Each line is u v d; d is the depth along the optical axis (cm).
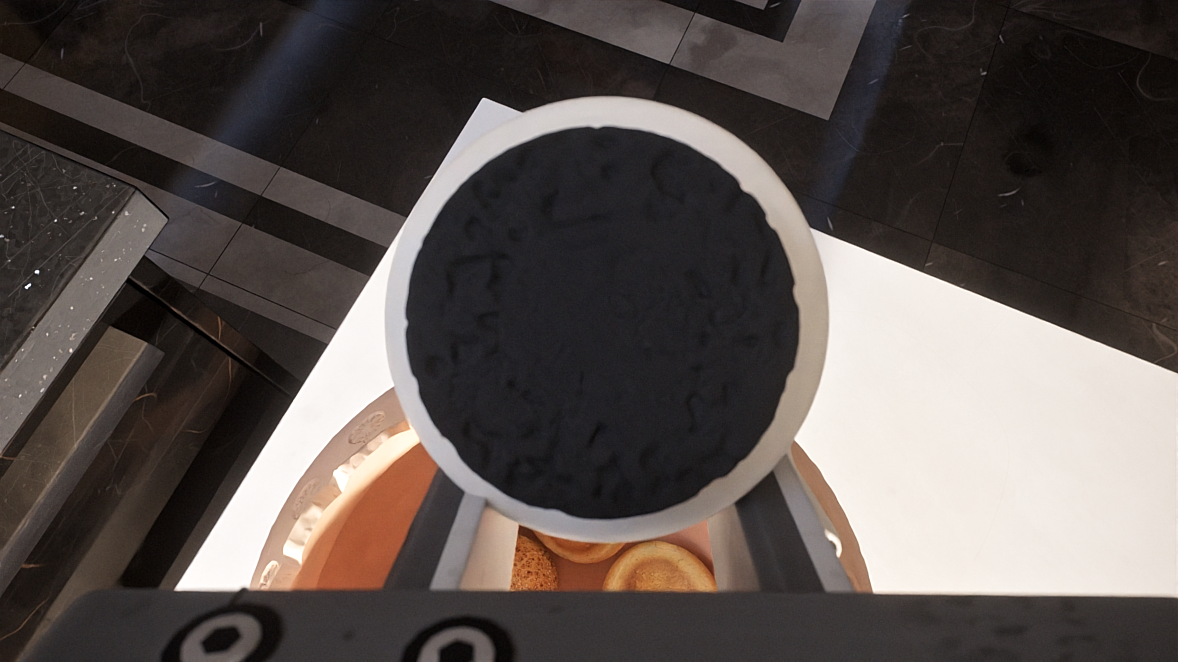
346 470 28.3
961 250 143.6
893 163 150.1
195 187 148.2
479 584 9.2
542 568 47.7
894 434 55.5
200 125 153.1
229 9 163.1
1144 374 57.0
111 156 150.5
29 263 43.3
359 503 43.3
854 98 155.4
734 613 6.1
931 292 59.3
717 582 11.6
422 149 151.2
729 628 5.9
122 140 151.8
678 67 158.1
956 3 163.7
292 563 27.8
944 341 57.9
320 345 137.0
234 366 66.1
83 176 45.2
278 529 35.0
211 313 60.3
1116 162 150.2
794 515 9.3
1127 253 143.4
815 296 9.5
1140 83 156.6
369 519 44.2
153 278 52.8
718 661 5.6
